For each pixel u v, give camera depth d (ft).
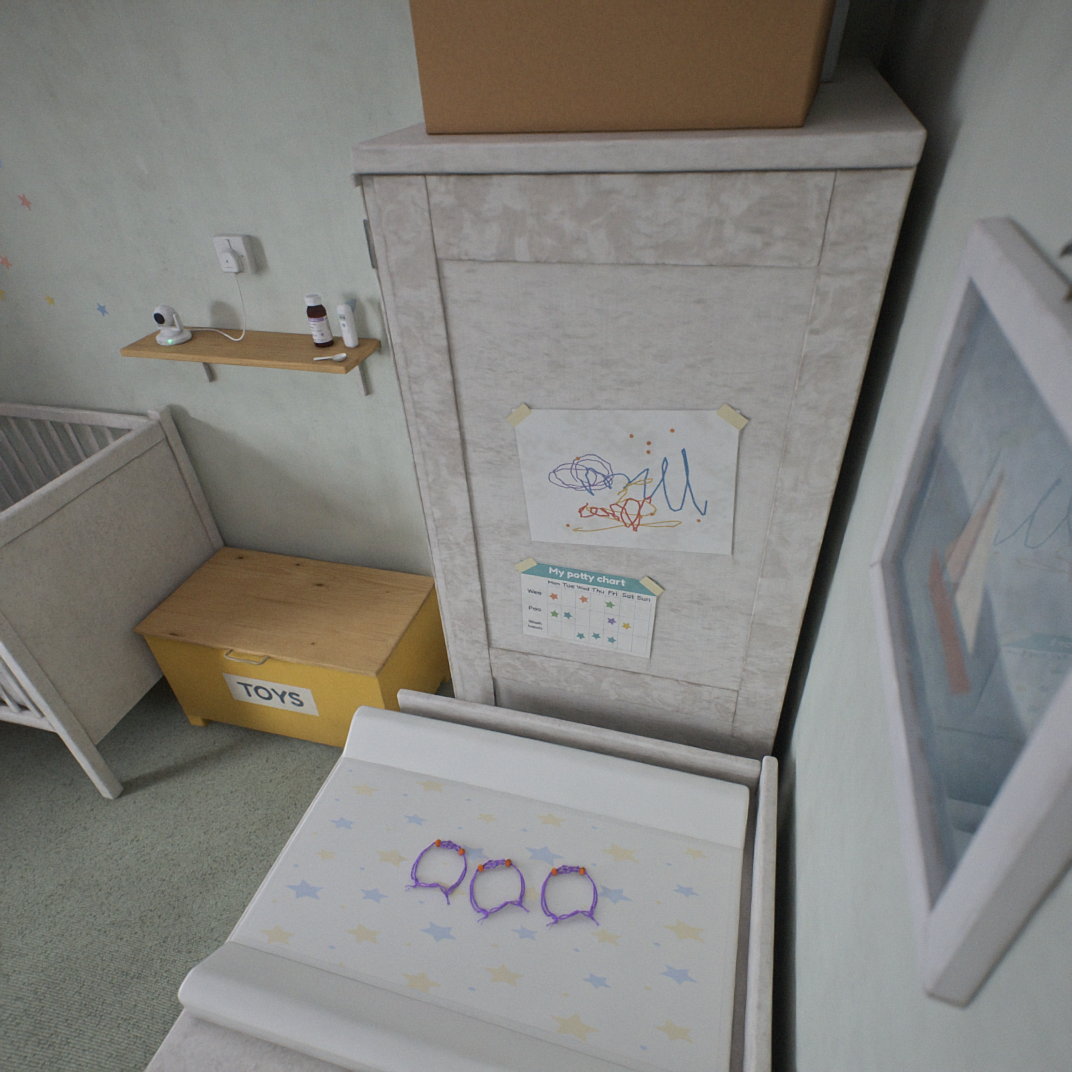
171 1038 2.772
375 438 6.697
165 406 7.225
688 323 2.444
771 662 3.242
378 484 7.035
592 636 3.484
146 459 6.982
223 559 7.809
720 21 2.035
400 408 6.407
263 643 6.687
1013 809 0.881
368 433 6.685
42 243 6.459
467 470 3.093
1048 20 1.506
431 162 2.335
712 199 2.189
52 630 6.260
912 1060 1.323
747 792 3.244
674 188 2.201
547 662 3.688
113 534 6.731
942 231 1.936
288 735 7.437
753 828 3.317
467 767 3.521
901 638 1.627
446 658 7.983
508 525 3.215
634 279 2.408
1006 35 1.747
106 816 7.004
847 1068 1.746
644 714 3.731
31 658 6.065
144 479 6.991
